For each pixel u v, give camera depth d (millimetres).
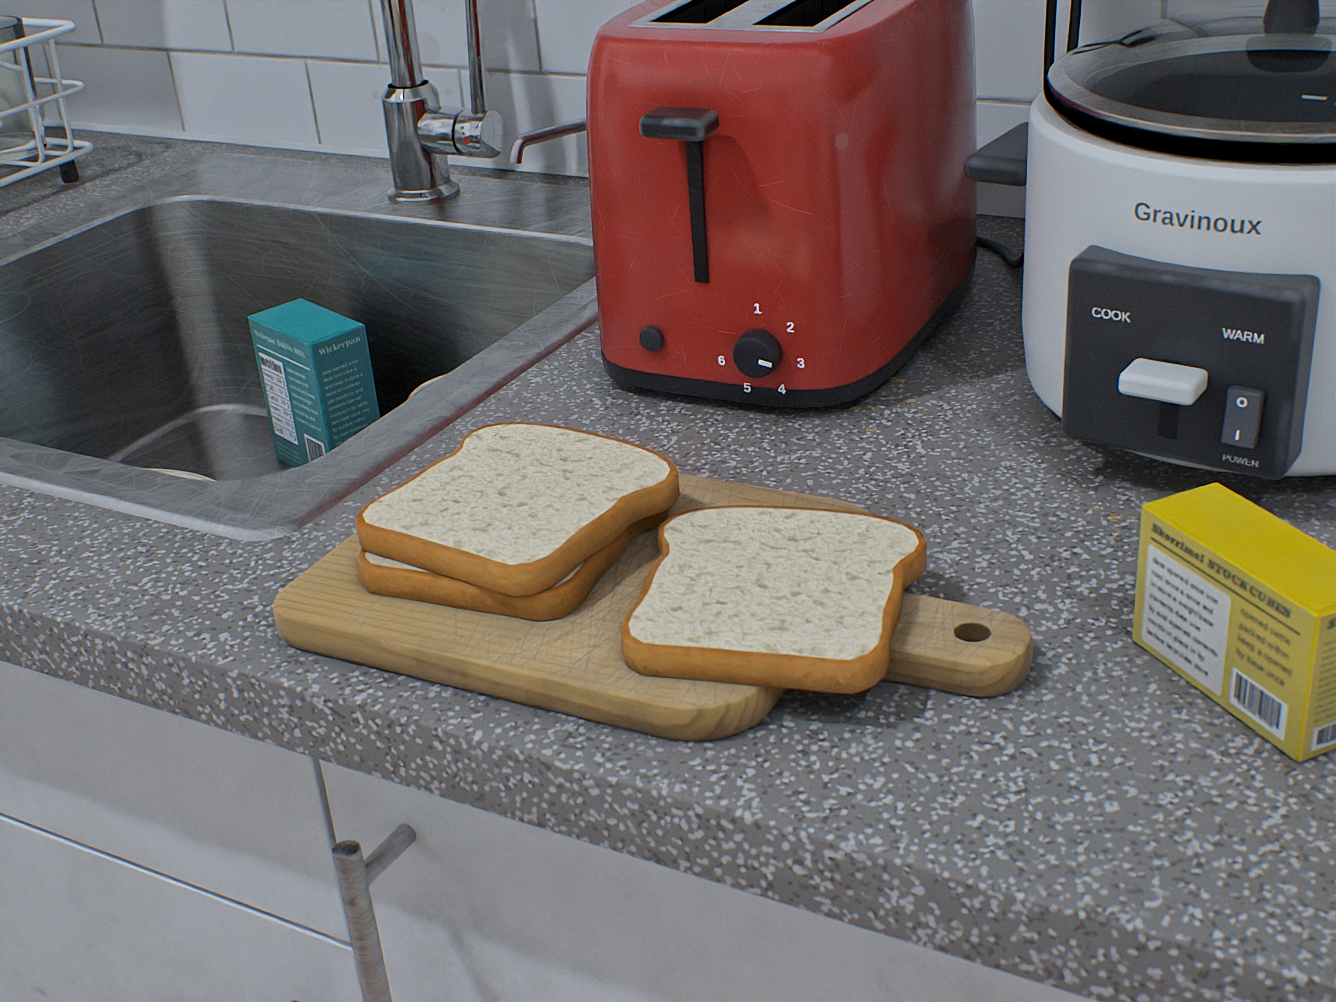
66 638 714
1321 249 662
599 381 893
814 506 716
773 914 626
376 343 1225
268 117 1362
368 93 1300
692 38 782
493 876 700
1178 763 567
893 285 834
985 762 576
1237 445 684
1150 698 602
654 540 700
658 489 688
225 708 679
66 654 719
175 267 1273
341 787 724
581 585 655
